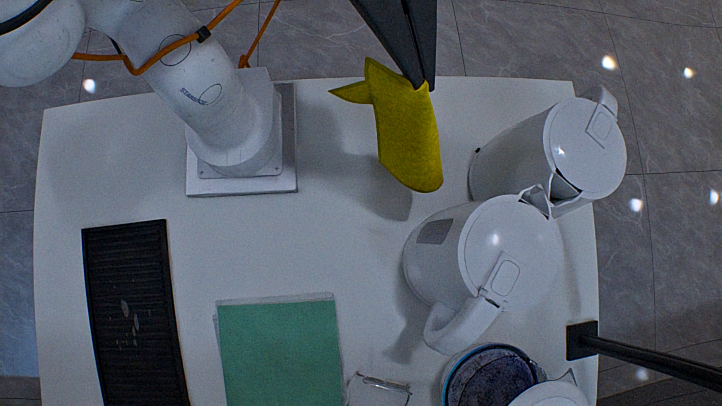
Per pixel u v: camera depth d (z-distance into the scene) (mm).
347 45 1581
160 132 640
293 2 1606
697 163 1570
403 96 356
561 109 423
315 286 613
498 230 396
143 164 631
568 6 1658
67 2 183
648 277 1482
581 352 595
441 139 652
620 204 1524
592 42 1634
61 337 583
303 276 614
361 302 611
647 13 1685
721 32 1694
